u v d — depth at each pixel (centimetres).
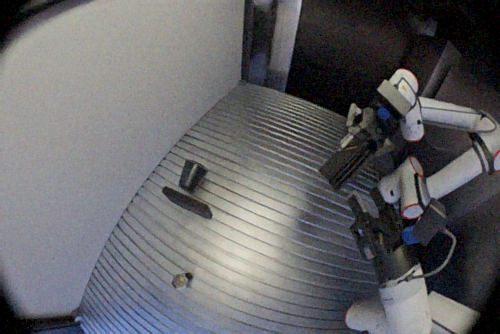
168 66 41.4
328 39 86.8
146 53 30.7
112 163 35.9
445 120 18.0
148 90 39.1
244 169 59.4
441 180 21.5
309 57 100.7
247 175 57.9
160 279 34.4
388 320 7.2
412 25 51.3
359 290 32.3
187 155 61.7
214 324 27.9
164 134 55.6
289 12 62.4
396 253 11.8
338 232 46.1
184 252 40.8
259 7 65.7
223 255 41.5
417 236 9.3
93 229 30.9
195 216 47.9
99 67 19.7
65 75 11.8
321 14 67.0
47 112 10.8
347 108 167.9
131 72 29.9
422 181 30.3
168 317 27.2
